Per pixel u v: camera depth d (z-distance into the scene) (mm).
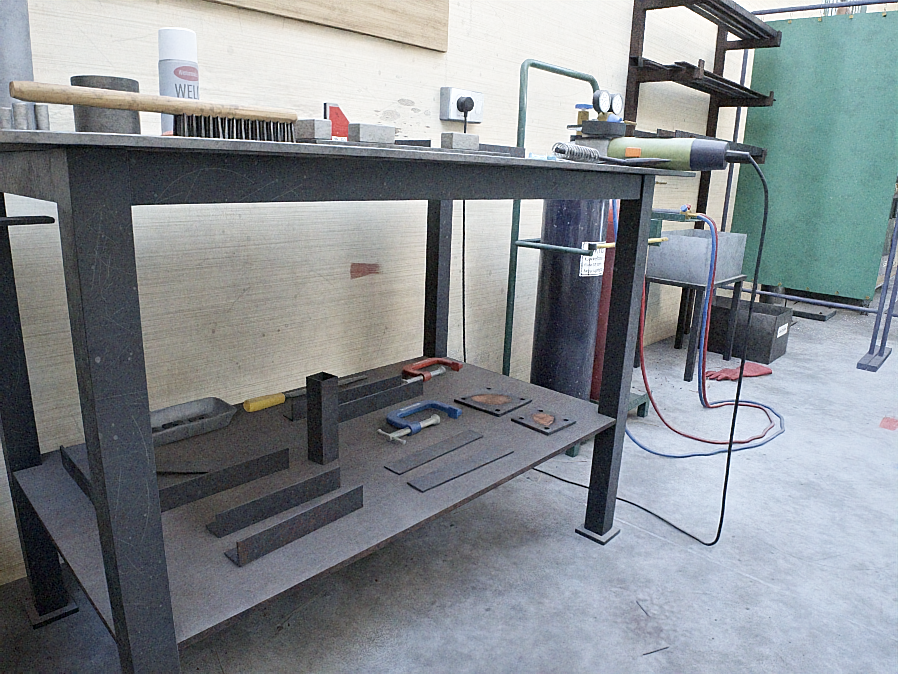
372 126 772
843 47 2883
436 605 1195
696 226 3256
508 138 2017
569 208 1762
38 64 1046
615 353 1325
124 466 579
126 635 618
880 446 1997
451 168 823
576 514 1542
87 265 519
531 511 1549
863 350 3211
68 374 1195
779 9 3045
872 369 2828
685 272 2535
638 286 1290
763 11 3099
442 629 1131
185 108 577
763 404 2326
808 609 1204
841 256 3059
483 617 1167
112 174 518
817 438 2050
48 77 1062
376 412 1336
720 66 3028
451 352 2033
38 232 1105
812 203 3111
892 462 1878
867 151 2905
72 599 1134
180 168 565
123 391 564
